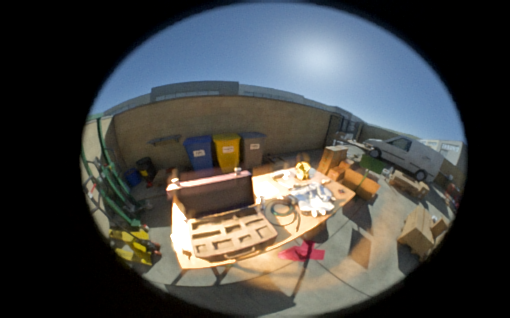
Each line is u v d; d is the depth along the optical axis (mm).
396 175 1996
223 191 469
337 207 594
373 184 1395
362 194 1670
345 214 1364
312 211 553
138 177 1307
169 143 1770
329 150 2136
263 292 299
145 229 554
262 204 555
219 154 1941
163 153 1770
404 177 1885
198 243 274
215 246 294
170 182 1562
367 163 1445
